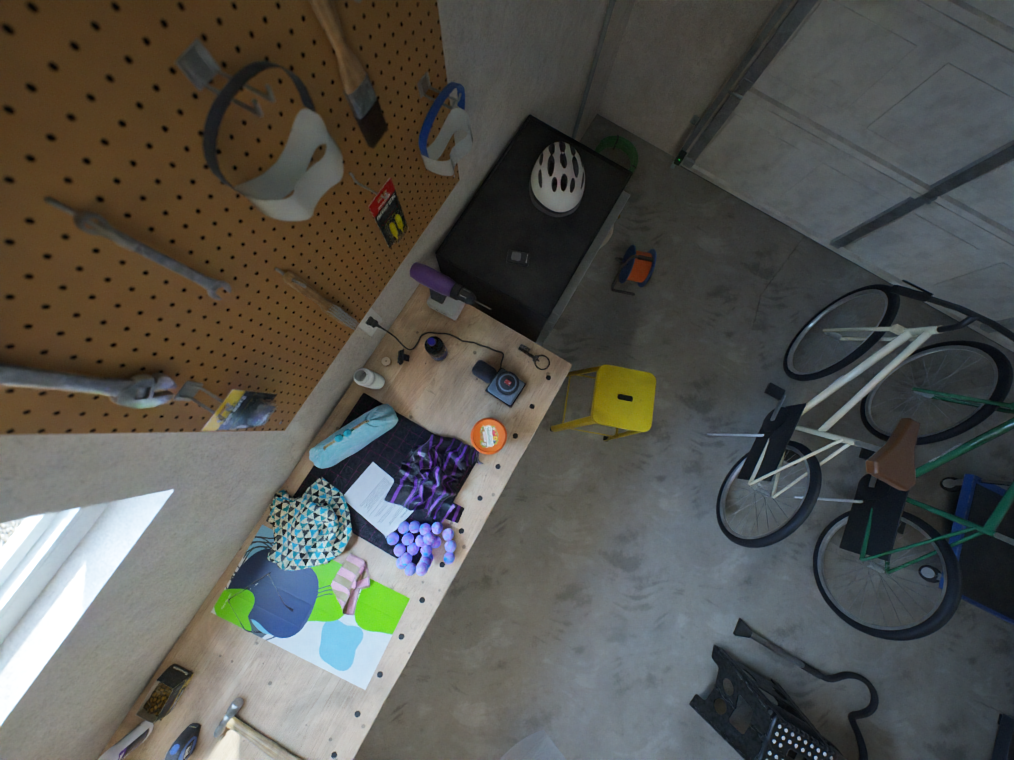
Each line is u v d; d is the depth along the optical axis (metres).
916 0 1.297
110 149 0.321
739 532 1.997
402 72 0.589
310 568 1.007
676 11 1.706
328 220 0.615
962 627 1.999
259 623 0.977
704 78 1.887
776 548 1.997
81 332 0.375
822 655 1.923
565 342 2.105
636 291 2.189
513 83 1.026
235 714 0.923
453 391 1.116
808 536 2.021
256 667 0.960
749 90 1.797
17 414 0.363
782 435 1.734
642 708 1.820
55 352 0.364
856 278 2.312
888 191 1.896
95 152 0.314
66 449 0.445
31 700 0.612
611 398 1.404
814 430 1.605
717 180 2.309
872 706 1.877
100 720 0.836
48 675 0.616
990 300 2.109
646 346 2.136
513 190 1.176
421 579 1.023
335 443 0.953
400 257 0.918
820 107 1.733
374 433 1.013
